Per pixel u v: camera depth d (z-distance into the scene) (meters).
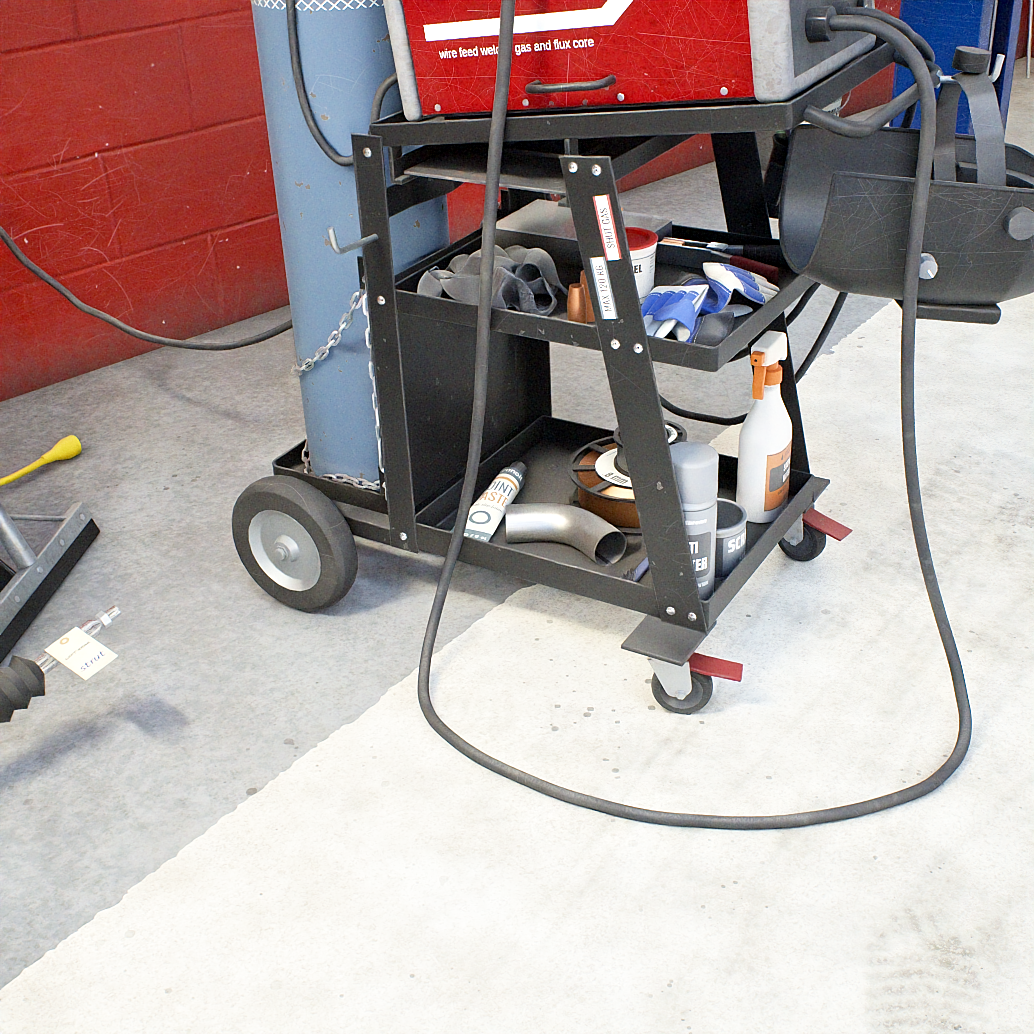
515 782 1.605
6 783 1.639
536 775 1.614
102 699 1.775
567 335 1.567
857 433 2.340
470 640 1.857
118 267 2.663
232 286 2.856
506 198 1.925
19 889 1.486
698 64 1.392
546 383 2.069
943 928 1.389
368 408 1.889
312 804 1.586
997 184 1.466
